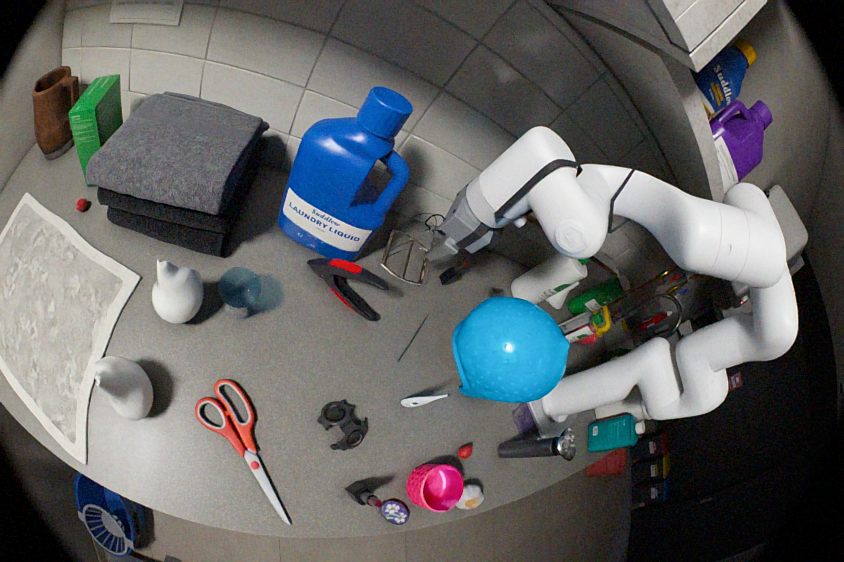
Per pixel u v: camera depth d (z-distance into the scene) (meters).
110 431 0.159
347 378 0.397
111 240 0.263
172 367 0.262
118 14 0.131
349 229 0.415
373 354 0.440
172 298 0.245
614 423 0.566
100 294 0.223
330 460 0.319
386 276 0.532
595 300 0.786
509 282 0.738
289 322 0.392
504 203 0.311
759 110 0.185
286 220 0.427
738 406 1.336
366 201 0.415
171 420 0.228
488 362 0.379
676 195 0.216
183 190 0.252
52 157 0.178
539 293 0.660
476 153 0.515
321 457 0.315
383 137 0.314
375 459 0.351
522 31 0.308
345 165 0.329
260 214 0.448
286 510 0.247
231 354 0.321
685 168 0.339
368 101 0.286
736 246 0.154
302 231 0.433
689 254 0.199
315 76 0.372
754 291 0.184
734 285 0.561
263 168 0.495
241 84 0.358
